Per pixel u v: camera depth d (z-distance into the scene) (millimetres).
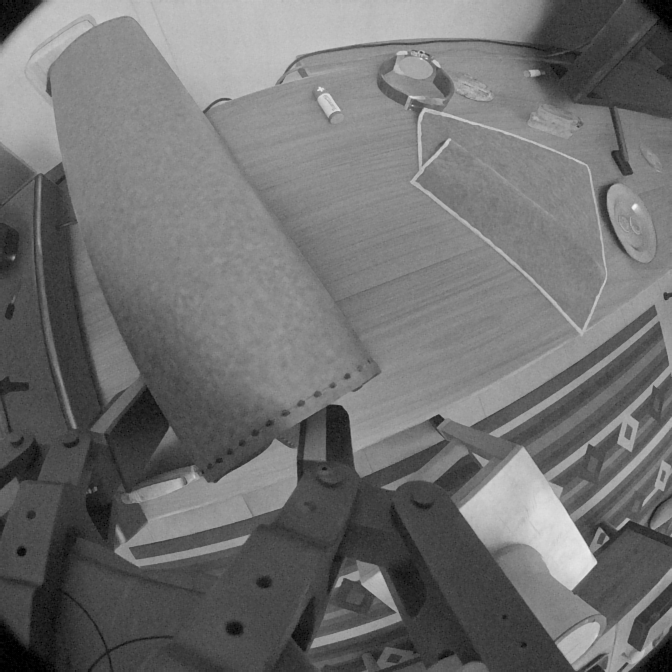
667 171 347
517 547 418
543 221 289
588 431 861
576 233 305
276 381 81
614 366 890
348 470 71
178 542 752
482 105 318
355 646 746
